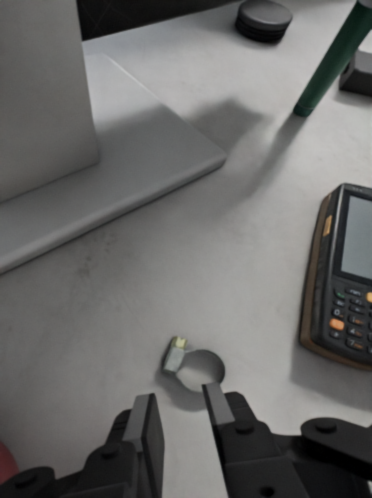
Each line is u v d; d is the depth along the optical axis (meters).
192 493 0.164
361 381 0.202
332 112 0.330
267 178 0.276
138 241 0.231
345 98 0.345
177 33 0.367
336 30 0.413
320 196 0.273
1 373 0.180
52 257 0.218
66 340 0.193
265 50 0.371
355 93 0.351
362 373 0.205
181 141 0.261
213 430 0.089
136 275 0.219
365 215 0.235
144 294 0.213
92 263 0.219
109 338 0.197
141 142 0.255
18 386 0.178
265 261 0.236
